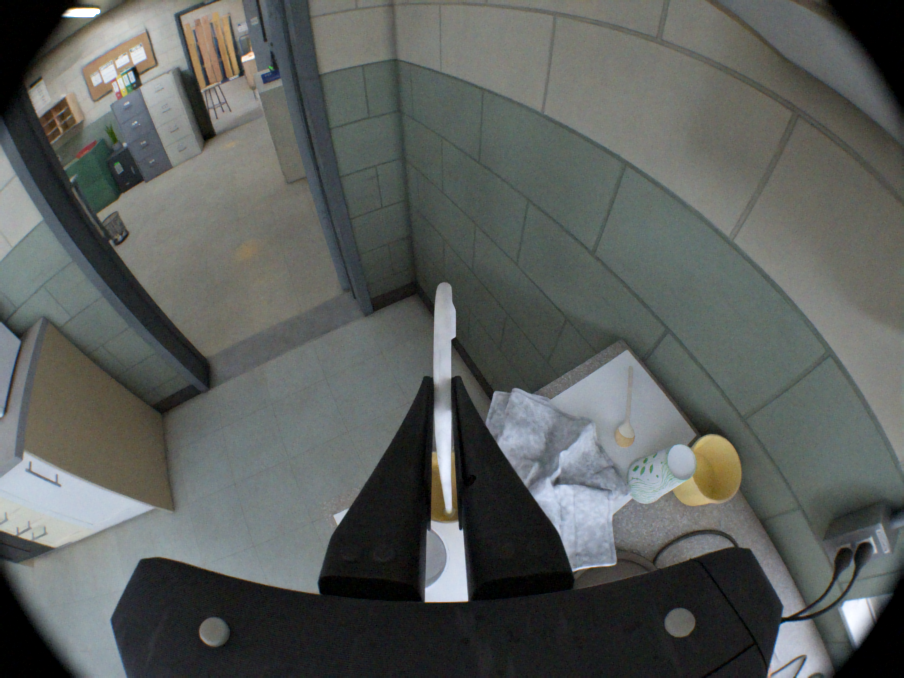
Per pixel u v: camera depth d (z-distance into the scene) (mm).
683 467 388
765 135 236
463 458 96
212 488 1264
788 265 281
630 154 433
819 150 183
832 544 228
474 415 118
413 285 1842
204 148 3573
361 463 1380
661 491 413
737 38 191
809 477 306
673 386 552
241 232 2299
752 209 300
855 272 195
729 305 389
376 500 75
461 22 566
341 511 460
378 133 1100
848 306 215
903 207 111
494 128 690
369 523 67
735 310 382
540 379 1035
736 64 215
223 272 2050
